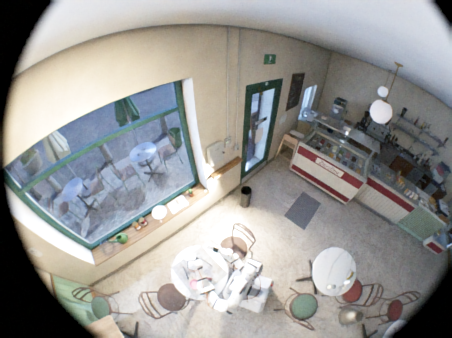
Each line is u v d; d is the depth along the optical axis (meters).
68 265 0.746
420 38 0.181
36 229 0.455
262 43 1.690
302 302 1.195
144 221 1.771
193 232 2.362
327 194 3.107
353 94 3.890
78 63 0.531
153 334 0.851
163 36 0.896
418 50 0.272
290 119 3.588
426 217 1.568
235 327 1.170
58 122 0.563
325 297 1.447
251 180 3.394
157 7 0.386
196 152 2.026
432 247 1.291
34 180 0.539
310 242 2.266
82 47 0.499
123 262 1.554
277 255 2.113
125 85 0.885
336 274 1.260
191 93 1.426
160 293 1.191
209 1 0.413
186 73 1.231
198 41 1.133
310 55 2.812
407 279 1.162
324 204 2.901
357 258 1.880
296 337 0.983
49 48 0.240
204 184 2.441
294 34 1.498
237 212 2.755
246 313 1.357
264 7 0.489
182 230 2.364
